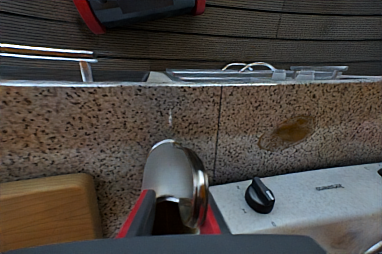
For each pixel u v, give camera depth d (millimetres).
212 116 187
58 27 817
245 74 621
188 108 176
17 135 147
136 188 197
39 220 157
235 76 614
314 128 235
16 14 782
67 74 471
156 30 916
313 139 243
